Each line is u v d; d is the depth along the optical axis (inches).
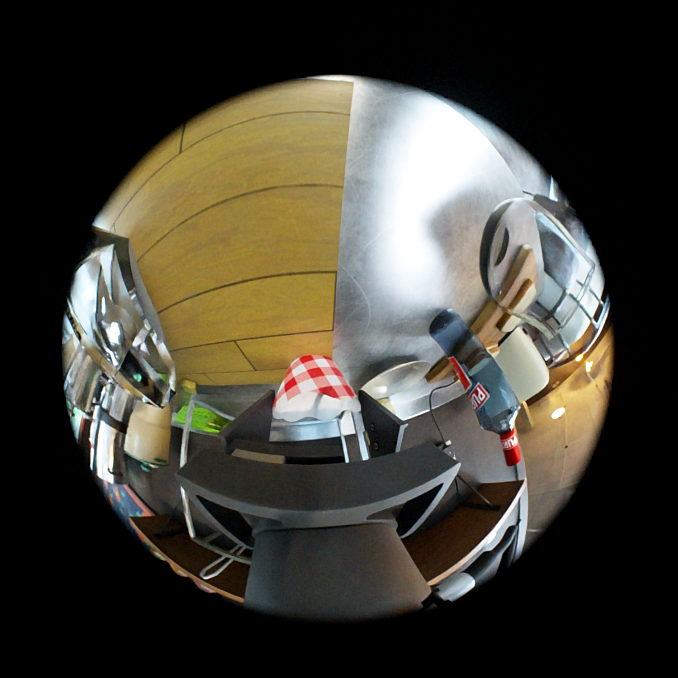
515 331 6.10
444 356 7.44
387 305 3.68
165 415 6.46
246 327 3.31
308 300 3.12
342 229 1.98
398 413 15.29
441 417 15.15
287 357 4.68
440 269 2.79
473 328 5.09
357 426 6.14
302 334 3.96
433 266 2.72
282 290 2.76
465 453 10.90
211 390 5.96
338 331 4.21
